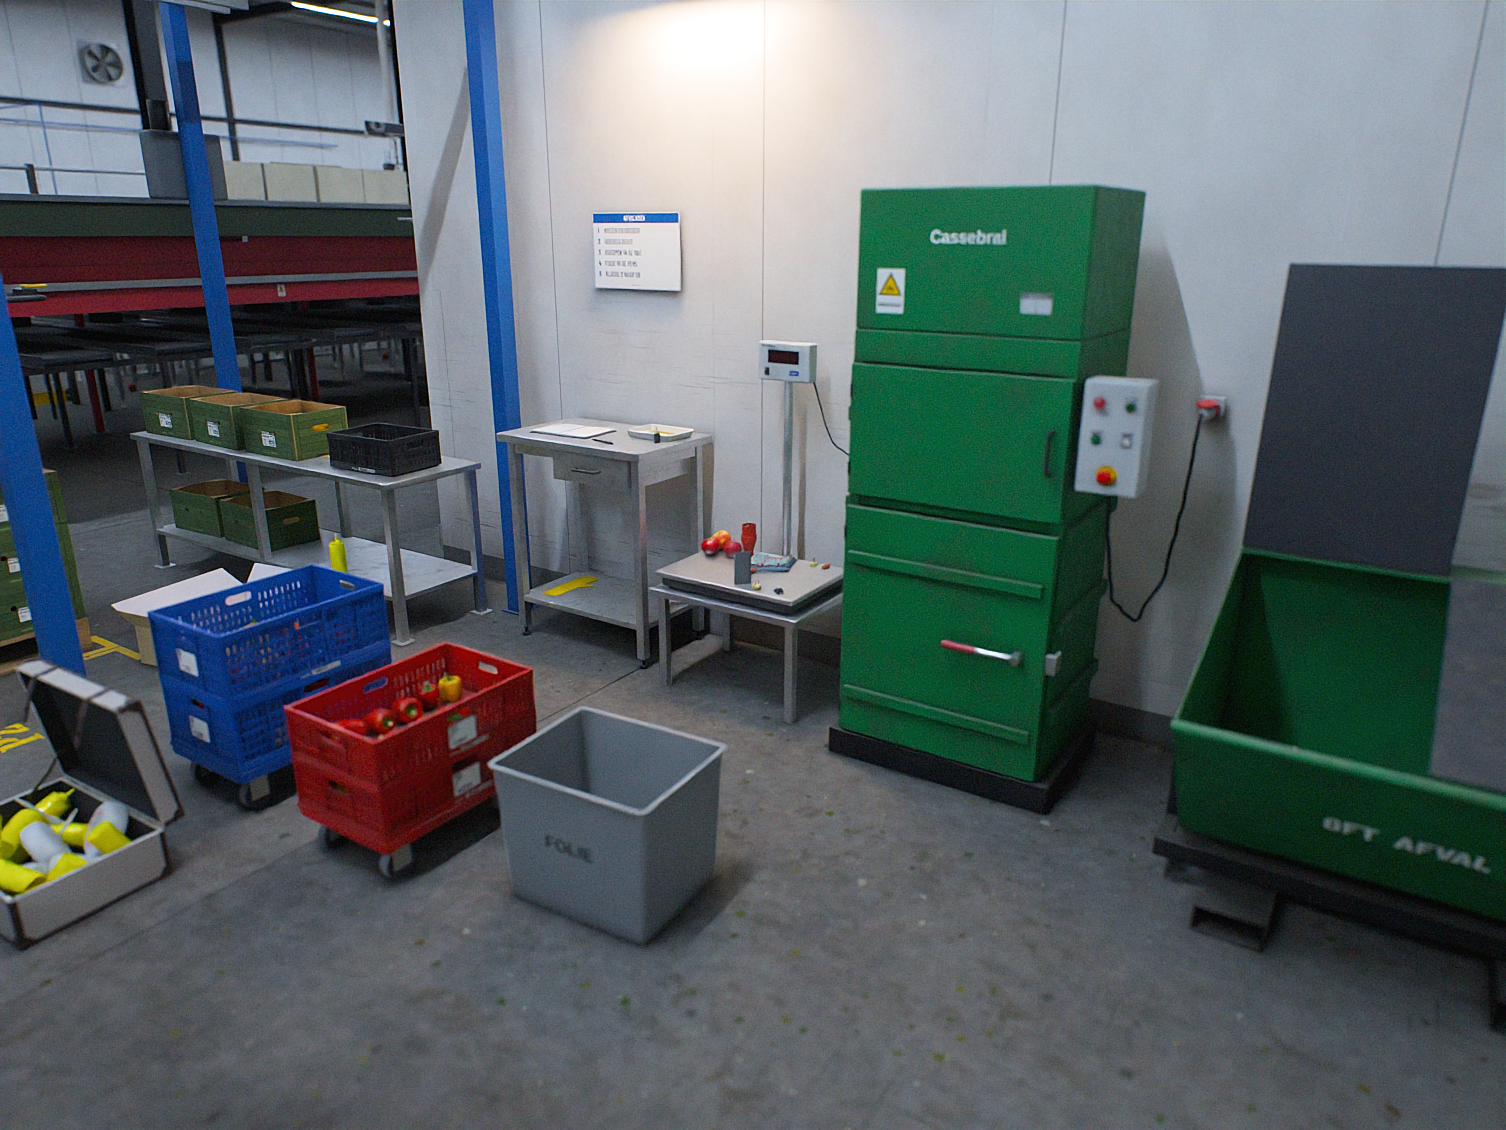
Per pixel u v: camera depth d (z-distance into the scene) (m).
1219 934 2.742
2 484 3.130
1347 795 2.353
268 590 3.608
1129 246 3.127
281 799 3.379
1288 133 3.052
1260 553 2.988
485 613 5.030
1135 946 2.703
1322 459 2.855
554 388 4.934
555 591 4.728
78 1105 2.191
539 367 4.952
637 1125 2.152
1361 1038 2.395
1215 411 3.260
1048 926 2.780
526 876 2.842
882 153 3.748
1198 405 3.246
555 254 4.714
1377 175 2.961
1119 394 2.837
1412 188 2.924
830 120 3.823
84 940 2.701
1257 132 3.095
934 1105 2.206
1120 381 2.849
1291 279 2.818
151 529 6.417
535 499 5.204
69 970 2.591
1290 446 2.892
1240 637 3.238
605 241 4.508
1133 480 2.877
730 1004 2.493
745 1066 2.307
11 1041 2.362
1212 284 3.269
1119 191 2.932
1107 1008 2.486
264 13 19.425
